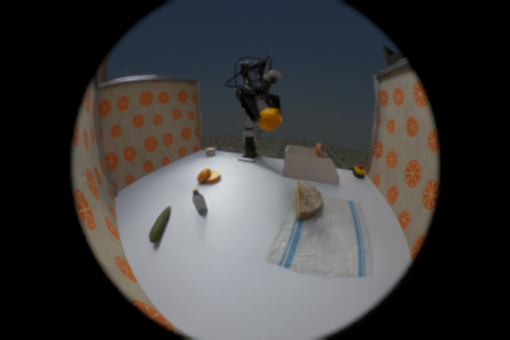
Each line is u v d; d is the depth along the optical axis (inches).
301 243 9.03
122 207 9.42
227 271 6.58
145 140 20.01
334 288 3.56
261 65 10.53
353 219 10.15
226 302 3.74
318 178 19.44
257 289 5.11
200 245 8.71
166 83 20.42
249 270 6.82
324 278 4.93
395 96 5.98
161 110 22.46
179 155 32.46
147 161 21.56
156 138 23.31
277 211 13.70
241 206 14.67
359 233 7.89
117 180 12.44
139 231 7.45
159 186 17.64
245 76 10.94
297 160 19.65
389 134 10.97
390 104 8.48
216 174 21.18
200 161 30.38
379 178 14.52
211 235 10.10
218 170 24.97
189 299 3.09
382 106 11.60
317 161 18.24
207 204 14.69
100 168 6.27
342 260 5.89
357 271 3.92
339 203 13.56
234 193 17.34
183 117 30.75
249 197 16.48
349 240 7.66
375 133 16.18
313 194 13.61
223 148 176.06
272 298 4.23
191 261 6.79
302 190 14.64
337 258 6.32
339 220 10.72
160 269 4.64
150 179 19.79
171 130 27.69
